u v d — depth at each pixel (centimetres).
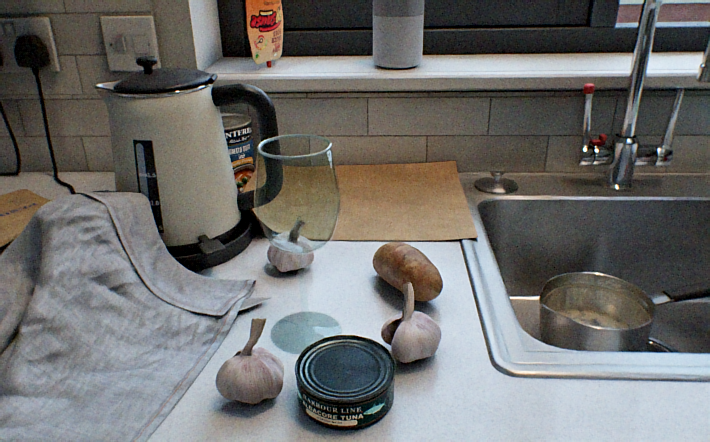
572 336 76.9
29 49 91.3
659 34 103.6
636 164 88.7
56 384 51.1
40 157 102.4
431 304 62.6
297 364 49.1
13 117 99.5
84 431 46.6
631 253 90.4
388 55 93.6
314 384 47.1
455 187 91.4
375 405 46.1
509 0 103.8
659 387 50.3
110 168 102.5
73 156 101.9
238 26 107.2
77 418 48.0
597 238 89.9
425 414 47.9
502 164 98.0
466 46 106.4
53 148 101.5
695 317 88.3
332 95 94.7
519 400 49.1
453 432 46.0
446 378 51.8
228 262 71.9
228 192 72.1
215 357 55.1
